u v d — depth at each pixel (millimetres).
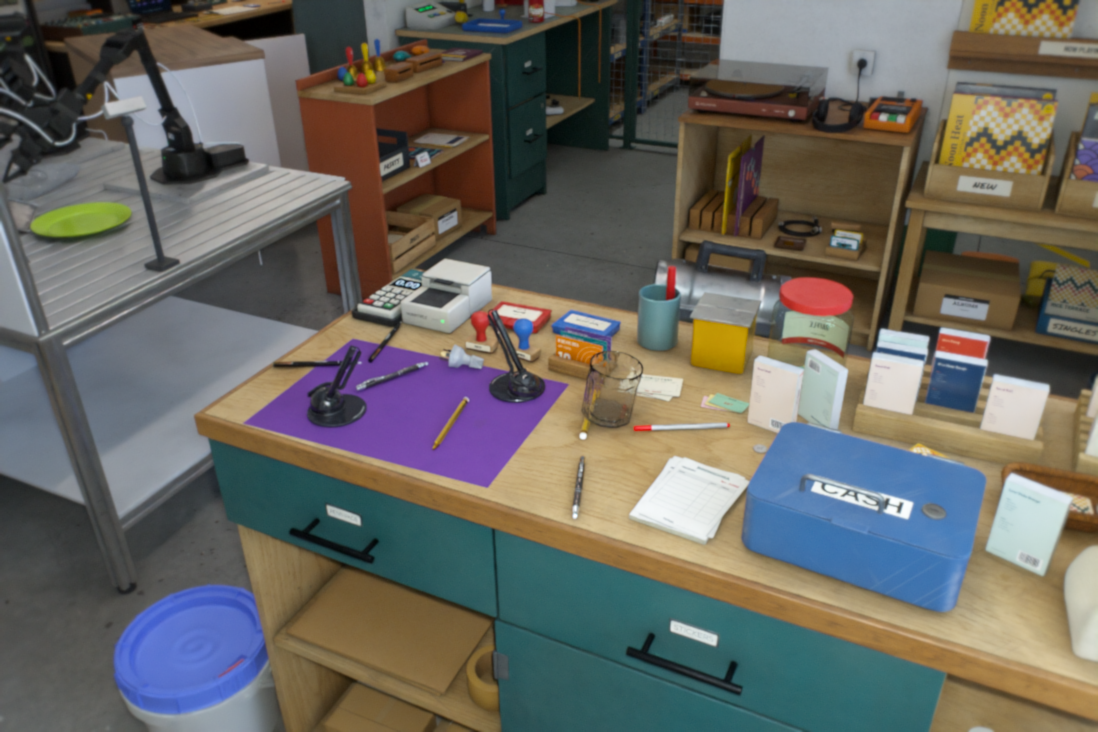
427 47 4009
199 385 2779
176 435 2542
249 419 1391
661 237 4396
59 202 2664
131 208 2610
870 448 1145
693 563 1099
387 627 1665
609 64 5391
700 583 1096
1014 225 2974
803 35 3438
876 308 3297
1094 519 1110
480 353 1563
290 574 1675
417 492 1252
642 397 1431
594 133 5632
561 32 5428
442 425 1369
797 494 1066
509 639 1319
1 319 1953
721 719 1197
